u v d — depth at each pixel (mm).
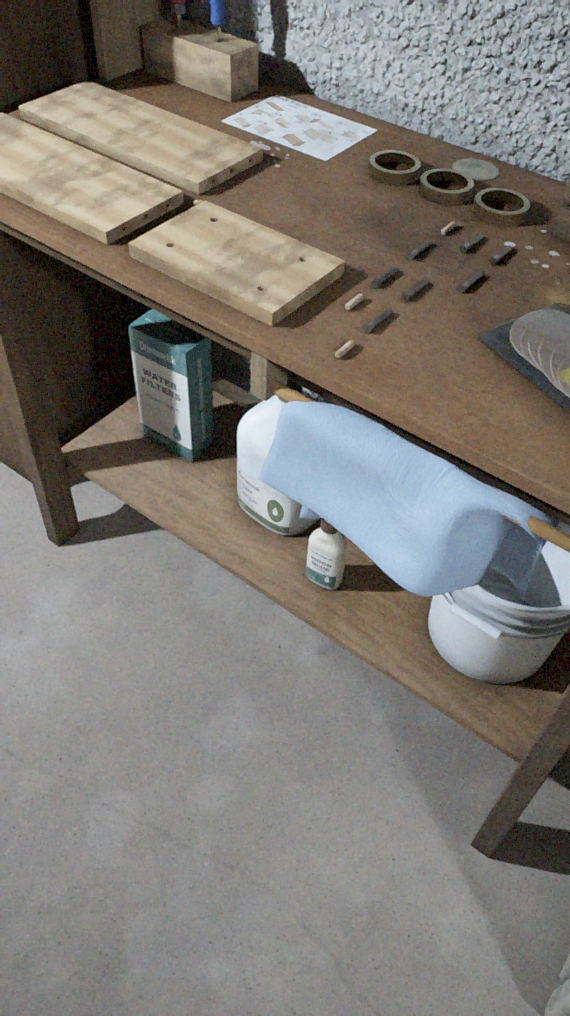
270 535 1507
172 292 916
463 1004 1194
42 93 1333
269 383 912
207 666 1561
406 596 1425
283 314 886
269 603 1667
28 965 1206
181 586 1687
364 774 1427
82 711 1487
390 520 892
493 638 1149
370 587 1435
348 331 878
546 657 1295
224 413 1733
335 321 890
